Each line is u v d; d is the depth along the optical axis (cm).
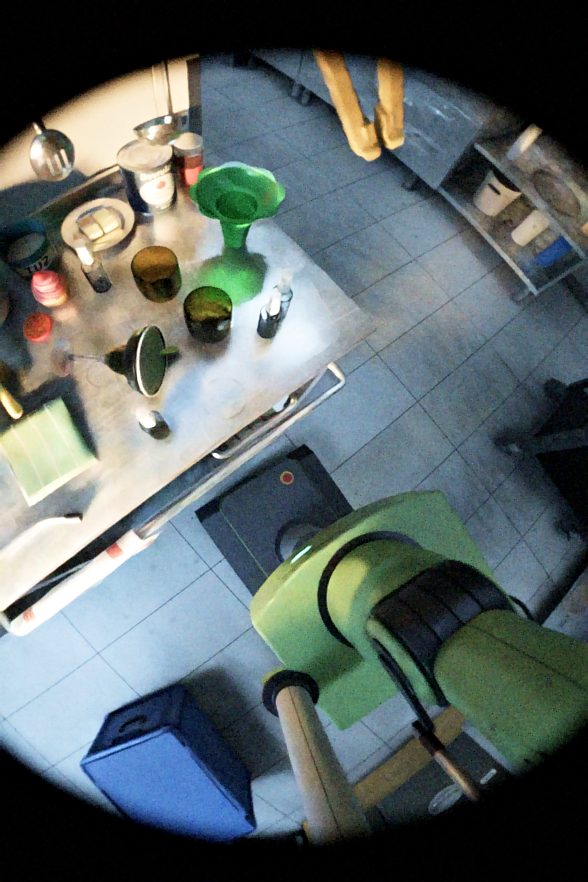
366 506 63.6
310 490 124.9
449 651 28.3
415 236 178.5
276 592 51.6
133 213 62.5
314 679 50.0
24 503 52.5
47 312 57.3
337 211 173.1
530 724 18.1
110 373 57.7
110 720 118.1
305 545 60.8
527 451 148.5
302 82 167.3
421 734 30.9
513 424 170.3
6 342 55.4
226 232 59.6
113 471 55.6
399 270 172.9
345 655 51.4
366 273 169.3
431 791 104.1
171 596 134.7
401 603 35.0
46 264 55.7
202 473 126.0
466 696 24.2
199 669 131.8
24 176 48.1
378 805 114.1
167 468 57.0
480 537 158.5
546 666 20.3
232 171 53.5
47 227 59.3
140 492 55.8
